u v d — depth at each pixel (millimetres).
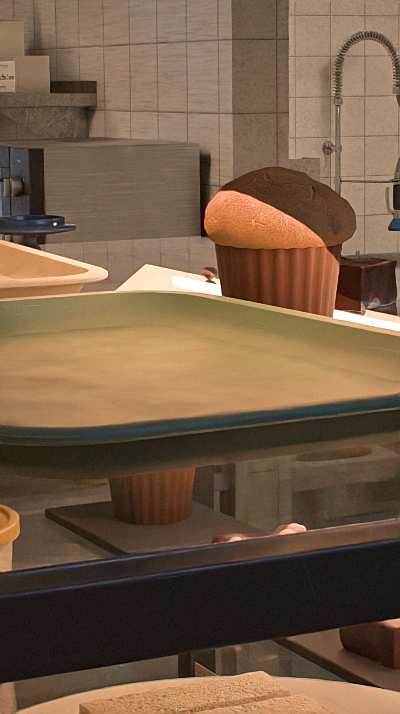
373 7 6811
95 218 3696
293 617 494
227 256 882
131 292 872
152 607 474
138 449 549
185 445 557
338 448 597
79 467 546
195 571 479
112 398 663
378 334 726
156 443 551
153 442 550
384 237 6966
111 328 850
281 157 3755
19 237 3668
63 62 4486
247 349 779
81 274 955
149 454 552
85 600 465
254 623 489
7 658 458
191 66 3844
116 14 4174
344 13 6760
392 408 578
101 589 467
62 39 4481
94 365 740
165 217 3765
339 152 6730
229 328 817
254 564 486
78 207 3676
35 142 3906
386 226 6963
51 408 644
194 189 3786
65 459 543
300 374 712
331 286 890
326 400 574
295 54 6692
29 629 460
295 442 579
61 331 842
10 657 458
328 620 499
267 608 490
